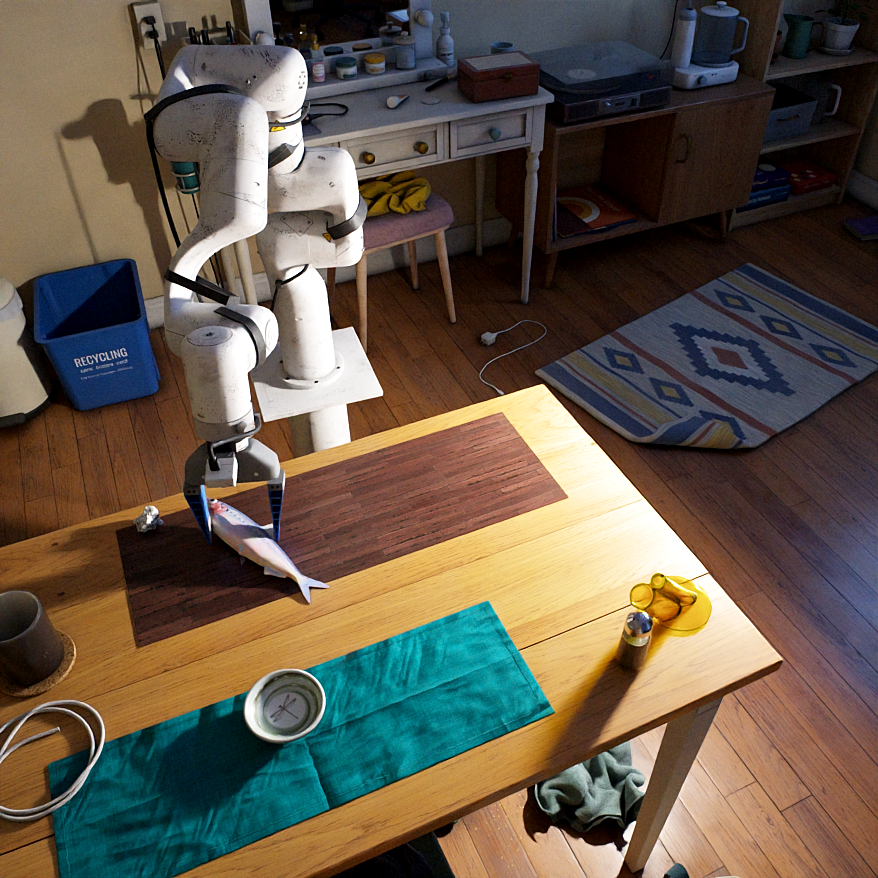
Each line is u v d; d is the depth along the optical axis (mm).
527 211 2722
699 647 1036
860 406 2522
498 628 1062
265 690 985
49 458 2405
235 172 1005
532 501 1229
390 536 1182
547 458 1298
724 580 2035
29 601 1000
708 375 2636
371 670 1019
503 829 1594
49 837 871
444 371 2684
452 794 902
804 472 2312
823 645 1890
